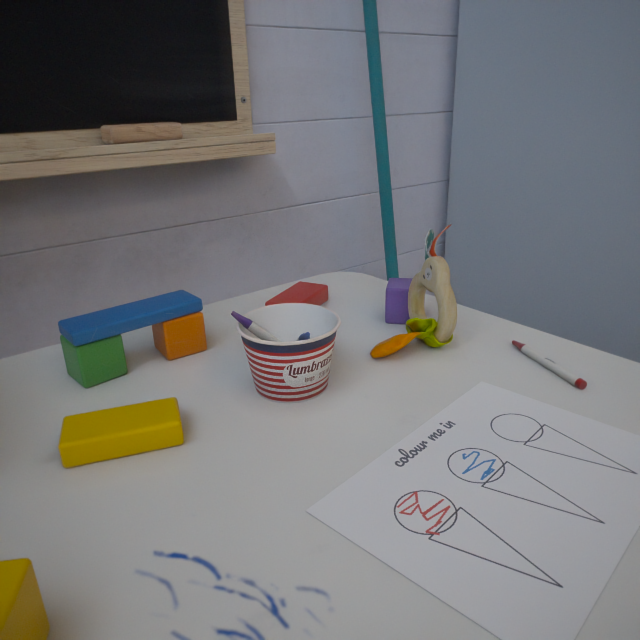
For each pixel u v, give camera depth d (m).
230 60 0.863
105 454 0.379
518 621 0.260
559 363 0.500
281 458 0.380
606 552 0.296
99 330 0.469
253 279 1.043
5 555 0.306
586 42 0.966
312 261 1.120
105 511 0.336
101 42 0.745
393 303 0.583
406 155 1.201
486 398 0.445
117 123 0.786
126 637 0.258
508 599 0.271
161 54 0.797
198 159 0.809
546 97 1.045
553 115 1.043
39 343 0.834
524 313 1.201
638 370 0.484
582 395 0.448
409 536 0.310
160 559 0.300
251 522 0.324
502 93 1.112
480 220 1.229
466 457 0.375
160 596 0.278
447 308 0.500
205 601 0.275
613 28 0.928
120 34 0.757
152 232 0.895
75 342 0.459
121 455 0.383
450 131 1.267
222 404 0.448
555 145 1.054
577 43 0.978
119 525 0.325
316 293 0.632
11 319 0.801
